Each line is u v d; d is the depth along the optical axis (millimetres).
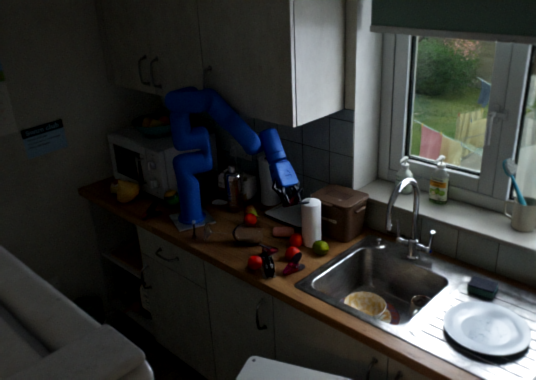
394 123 2301
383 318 2013
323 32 1999
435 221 2080
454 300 1854
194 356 2620
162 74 2480
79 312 514
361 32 2086
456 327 1705
